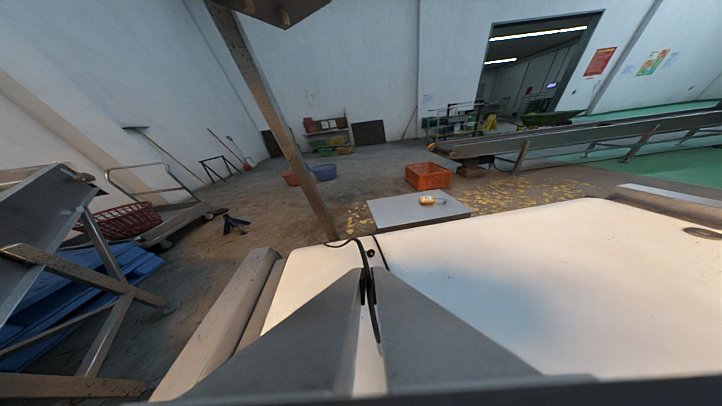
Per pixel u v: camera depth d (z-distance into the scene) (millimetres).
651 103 5906
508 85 9926
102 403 562
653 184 1391
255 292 215
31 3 1705
